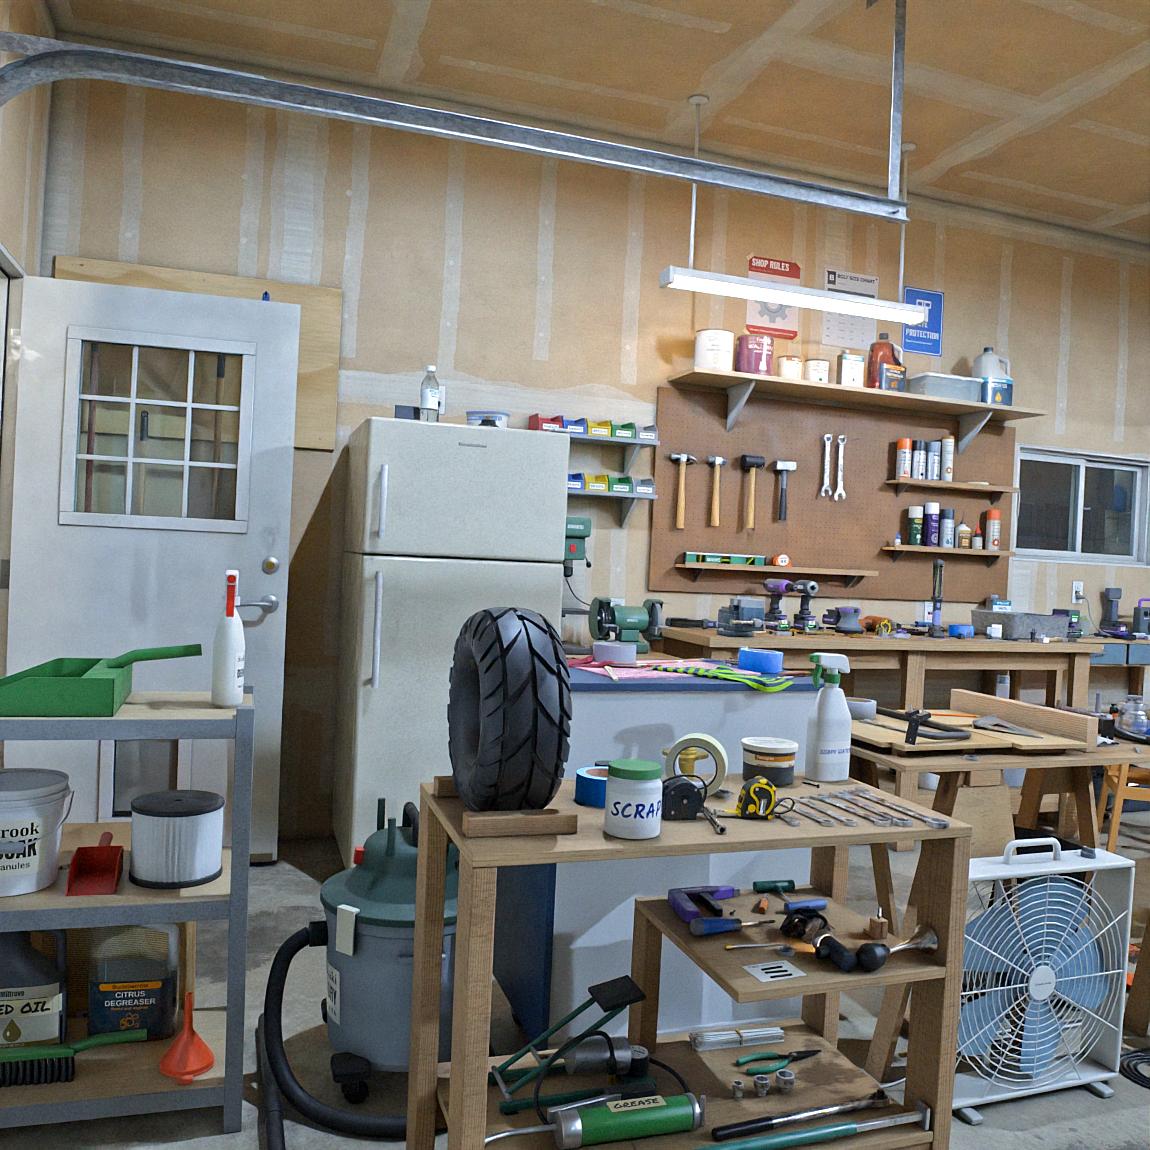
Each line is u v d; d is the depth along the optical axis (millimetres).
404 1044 2056
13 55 2964
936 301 4818
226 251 3751
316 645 3907
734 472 4460
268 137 3786
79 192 3576
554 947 2110
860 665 4076
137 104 3630
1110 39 3251
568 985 2123
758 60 3551
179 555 3433
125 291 3355
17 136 3083
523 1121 1690
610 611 4026
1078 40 3273
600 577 4289
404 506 3268
